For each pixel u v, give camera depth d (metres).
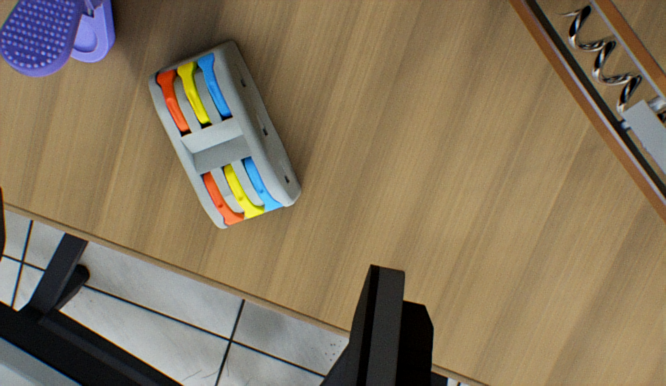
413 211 0.224
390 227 0.226
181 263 0.239
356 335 0.183
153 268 1.278
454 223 0.223
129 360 1.181
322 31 0.214
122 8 0.221
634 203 0.214
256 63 0.219
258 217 0.232
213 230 0.235
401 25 0.211
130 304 1.302
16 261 1.311
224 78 0.207
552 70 0.208
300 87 0.219
